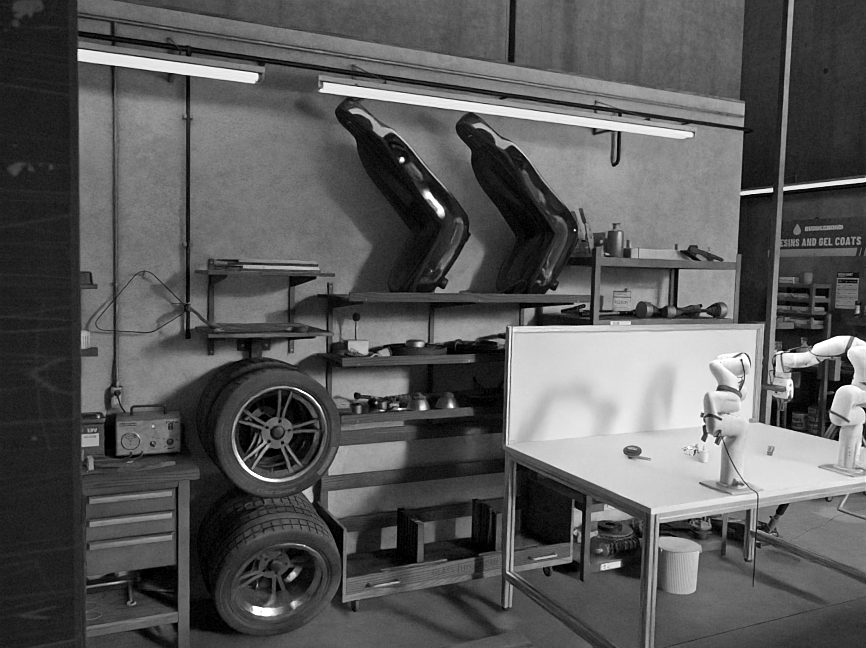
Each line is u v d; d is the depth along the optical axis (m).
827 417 8.726
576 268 4.979
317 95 4.145
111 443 3.784
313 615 3.677
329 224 4.229
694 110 5.294
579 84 4.882
